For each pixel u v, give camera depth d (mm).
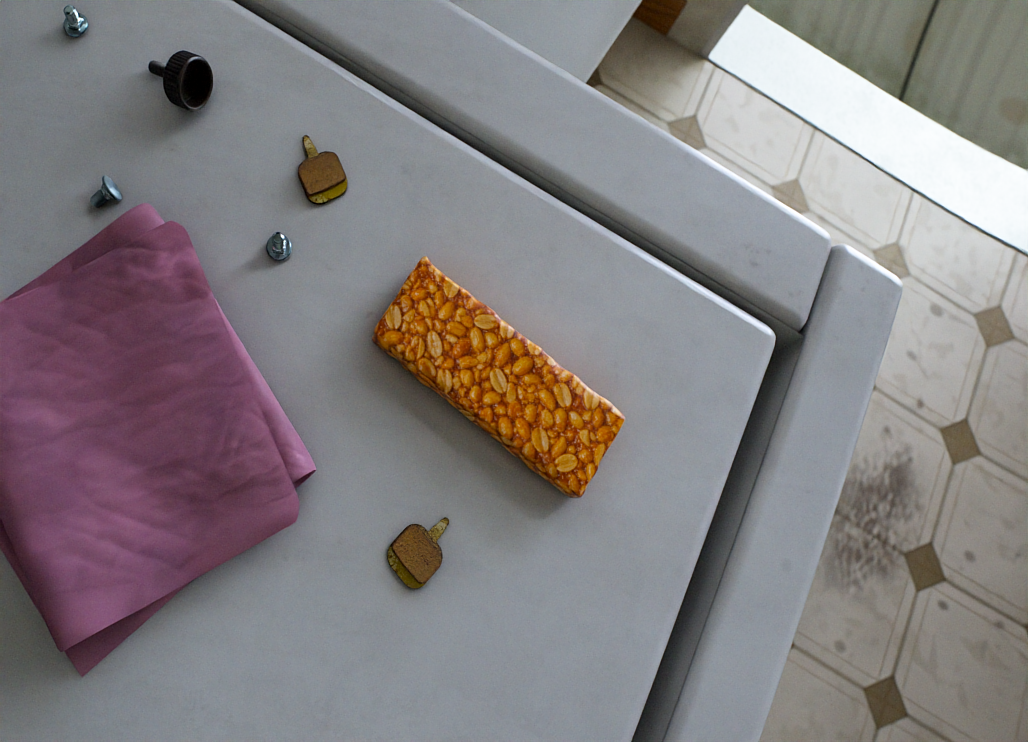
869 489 1350
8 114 367
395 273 371
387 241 373
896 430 1379
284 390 354
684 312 382
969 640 1314
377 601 339
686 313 382
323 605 336
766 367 384
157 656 325
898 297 398
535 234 382
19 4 379
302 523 342
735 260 391
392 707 331
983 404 1407
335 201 375
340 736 327
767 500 368
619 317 378
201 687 325
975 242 1475
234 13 389
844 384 384
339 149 380
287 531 341
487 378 350
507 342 354
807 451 375
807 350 387
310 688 329
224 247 364
